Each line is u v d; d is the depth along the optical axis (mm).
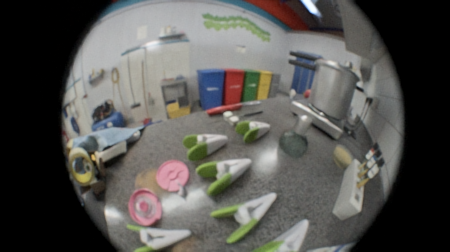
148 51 1282
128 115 1601
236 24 1900
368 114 258
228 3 1409
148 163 183
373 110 196
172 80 1733
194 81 2254
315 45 2143
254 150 255
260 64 3009
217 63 2316
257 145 271
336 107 269
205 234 91
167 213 106
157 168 179
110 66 826
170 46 1507
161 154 215
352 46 220
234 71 2019
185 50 1741
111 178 106
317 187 152
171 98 2132
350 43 211
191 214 117
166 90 1970
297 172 195
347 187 99
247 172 201
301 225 78
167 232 63
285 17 2299
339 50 1483
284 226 99
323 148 256
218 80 1982
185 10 1138
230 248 73
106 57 642
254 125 276
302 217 105
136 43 1005
